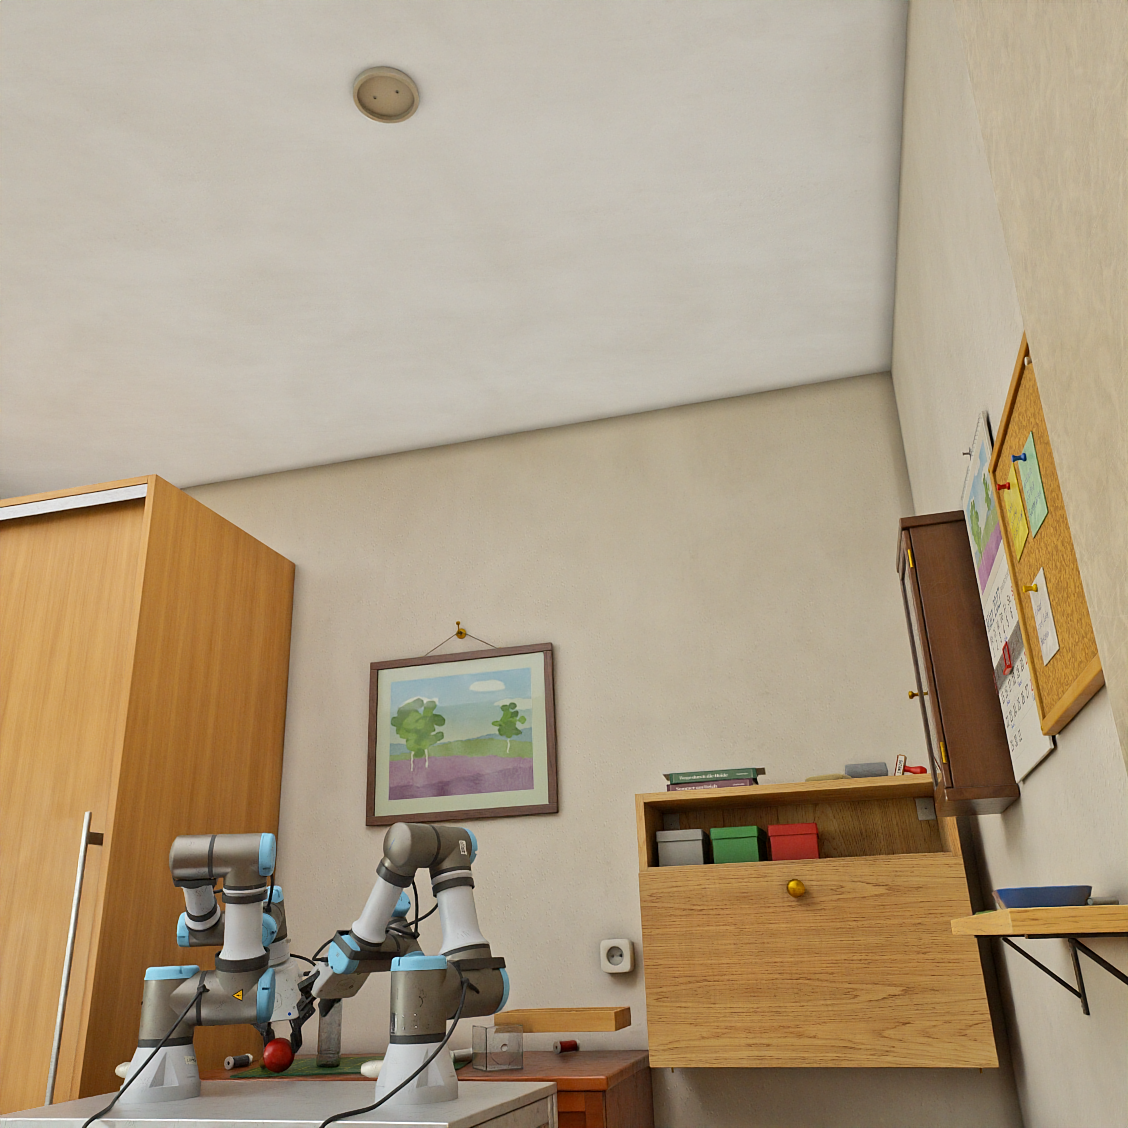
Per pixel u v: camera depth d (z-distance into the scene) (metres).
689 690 2.442
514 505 2.743
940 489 1.907
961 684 1.545
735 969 1.974
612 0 1.544
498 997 1.721
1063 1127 1.511
